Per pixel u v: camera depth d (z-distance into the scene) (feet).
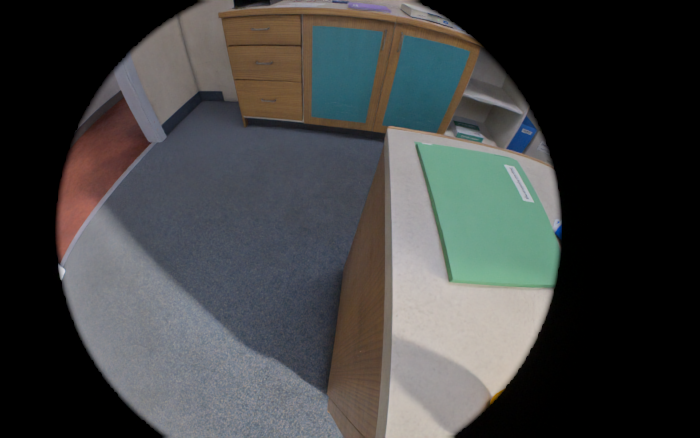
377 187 1.629
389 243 1.047
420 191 1.189
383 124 5.023
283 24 3.704
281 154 5.204
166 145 5.509
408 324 0.799
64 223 4.061
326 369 2.736
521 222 1.036
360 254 1.934
